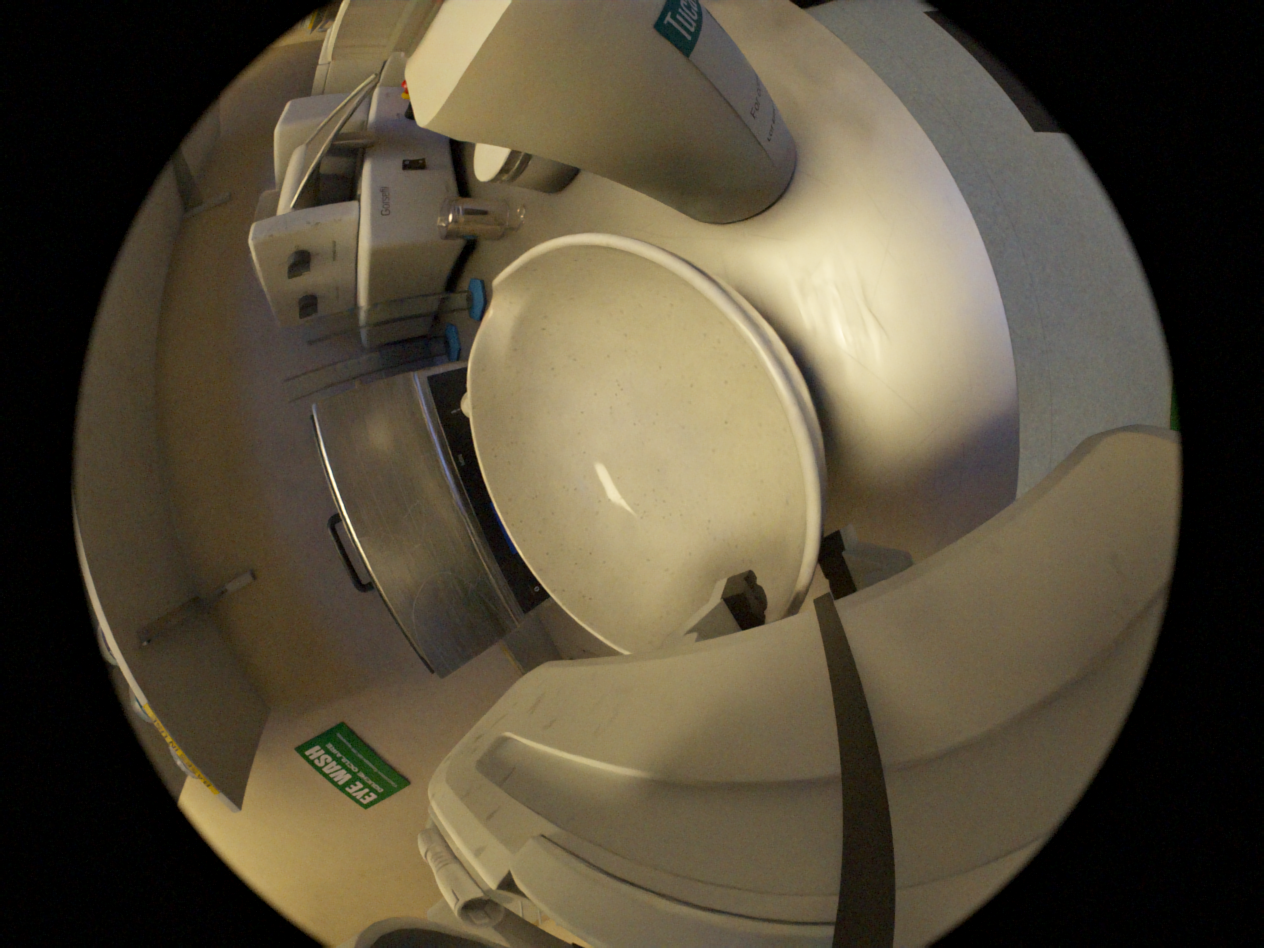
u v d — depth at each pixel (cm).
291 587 26.6
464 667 45.5
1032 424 34.6
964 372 7.1
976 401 7.1
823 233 9.0
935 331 7.5
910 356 8.7
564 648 54.9
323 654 28.0
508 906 25.7
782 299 11.6
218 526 17.7
